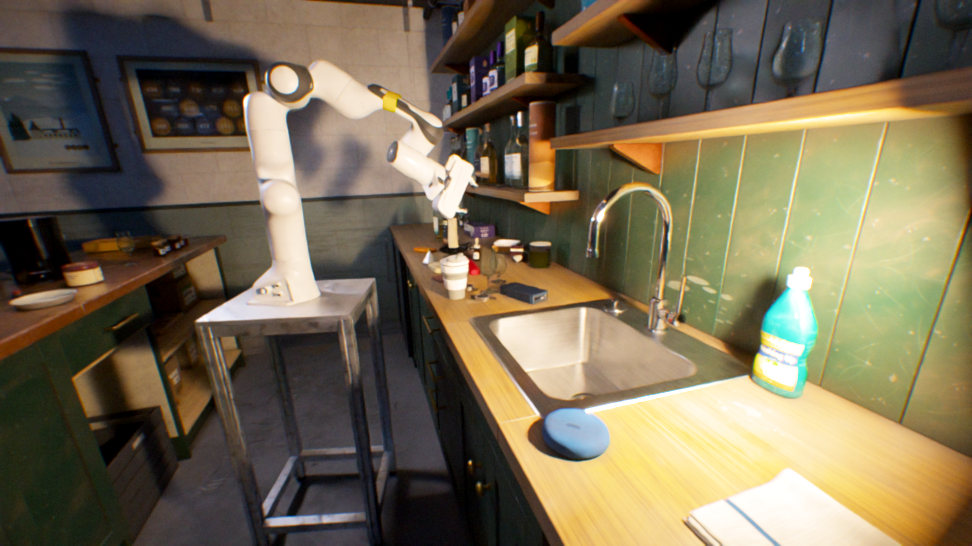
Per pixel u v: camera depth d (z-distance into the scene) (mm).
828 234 652
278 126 1121
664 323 925
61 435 1140
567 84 1272
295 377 2590
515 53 1416
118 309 1445
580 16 939
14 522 963
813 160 661
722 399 668
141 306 1589
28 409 1045
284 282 1219
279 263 1216
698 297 928
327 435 2007
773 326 662
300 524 1348
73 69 2236
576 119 1351
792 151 692
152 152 2432
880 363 604
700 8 837
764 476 504
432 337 1573
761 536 419
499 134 2089
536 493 492
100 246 2087
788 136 695
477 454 990
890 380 594
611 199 806
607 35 1015
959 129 498
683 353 827
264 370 2698
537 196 1346
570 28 986
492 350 870
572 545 422
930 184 529
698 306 931
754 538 416
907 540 414
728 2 775
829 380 675
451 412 1319
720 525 431
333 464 1807
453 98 2334
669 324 981
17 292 1293
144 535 1482
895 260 573
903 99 406
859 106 442
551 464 538
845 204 624
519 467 543
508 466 734
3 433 970
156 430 1683
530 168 1412
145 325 1602
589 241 829
